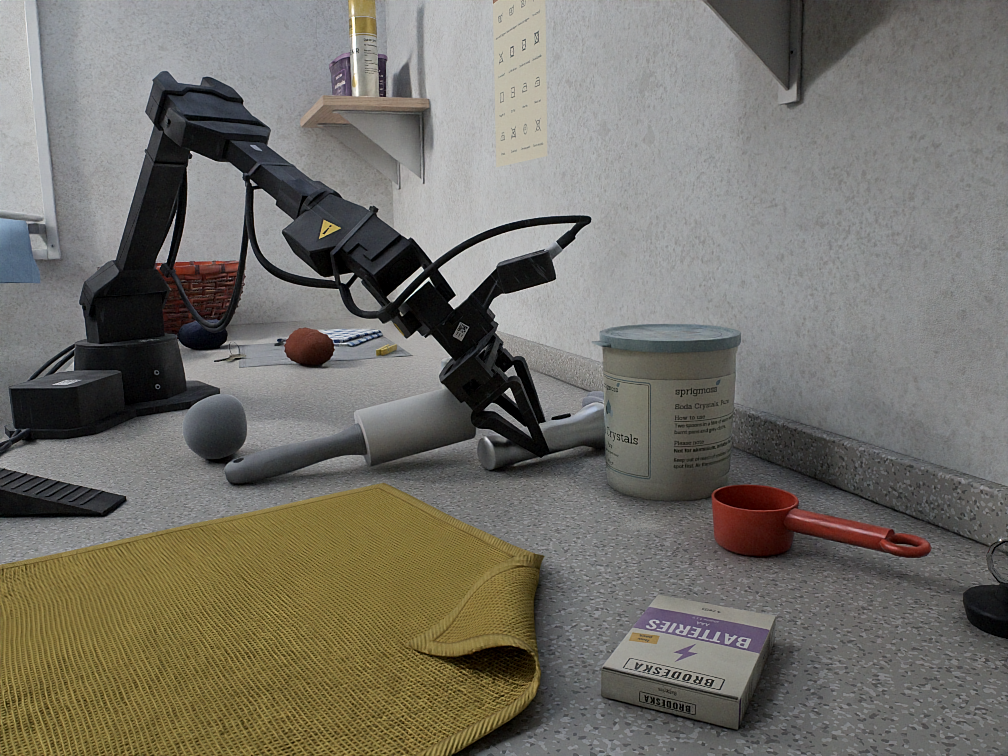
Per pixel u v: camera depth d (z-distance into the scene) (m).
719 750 0.329
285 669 0.396
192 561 0.531
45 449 0.826
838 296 0.660
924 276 0.578
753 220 0.752
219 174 1.903
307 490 0.679
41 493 0.626
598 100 1.011
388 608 0.460
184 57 1.836
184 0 1.816
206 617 0.452
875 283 0.622
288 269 1.994
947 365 0.566
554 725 0.349
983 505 0.527
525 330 1.299
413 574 0.506
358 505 0.636
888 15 0.586
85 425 0.888
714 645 0.382
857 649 0.404
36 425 0.875
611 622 0.440
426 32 1.671
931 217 0.568
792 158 0.696
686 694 0.348
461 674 0.389
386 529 0.584
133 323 1.035
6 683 0.384
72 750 0.333
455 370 0.666
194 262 1.879
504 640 0.380
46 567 0.522
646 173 0.920
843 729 0.339
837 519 0.494
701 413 0.620
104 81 1.786
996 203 0.519
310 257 0.727
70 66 1.758
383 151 1.947
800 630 0.426
